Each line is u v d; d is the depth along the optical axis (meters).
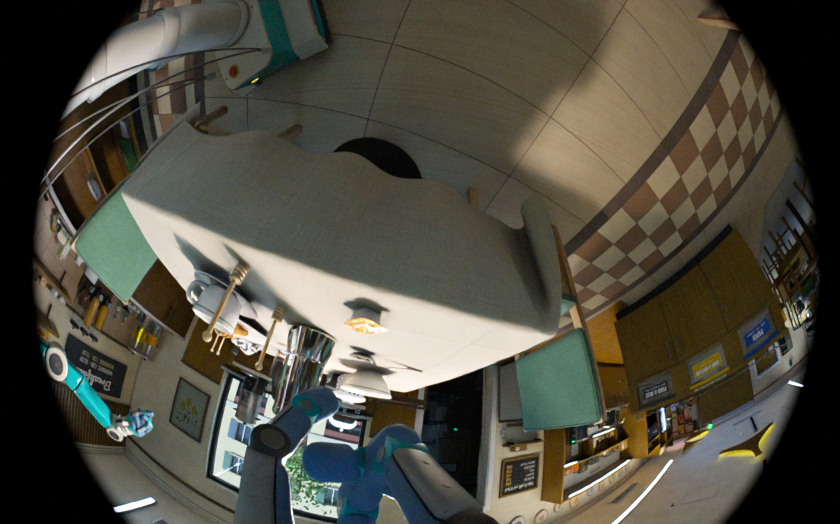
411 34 0.464
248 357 1.444
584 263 1.205
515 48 0.460
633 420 2.676
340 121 0.731
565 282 0.808
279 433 0.052
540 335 0.290
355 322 0.265
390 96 0.652
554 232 0.983
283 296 0.281
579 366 0.614
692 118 0.344
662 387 0.908
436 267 0.267
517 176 0.857
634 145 0.593
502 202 0.972
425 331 0.307
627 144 0.604
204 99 0.522
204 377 1.467
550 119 0.637
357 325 0.272
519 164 0.812
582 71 0.453
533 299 0.326
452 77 0.582
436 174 0.903
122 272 0.287
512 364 2.698
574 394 0.592
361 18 0.407
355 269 0.231
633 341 1.339
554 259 0.328
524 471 2.070
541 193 0.899
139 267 0.385
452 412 4.947
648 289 1.325
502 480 1.931
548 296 0.311
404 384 0.710
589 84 0.482
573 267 1.247
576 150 0.704
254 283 0.265
